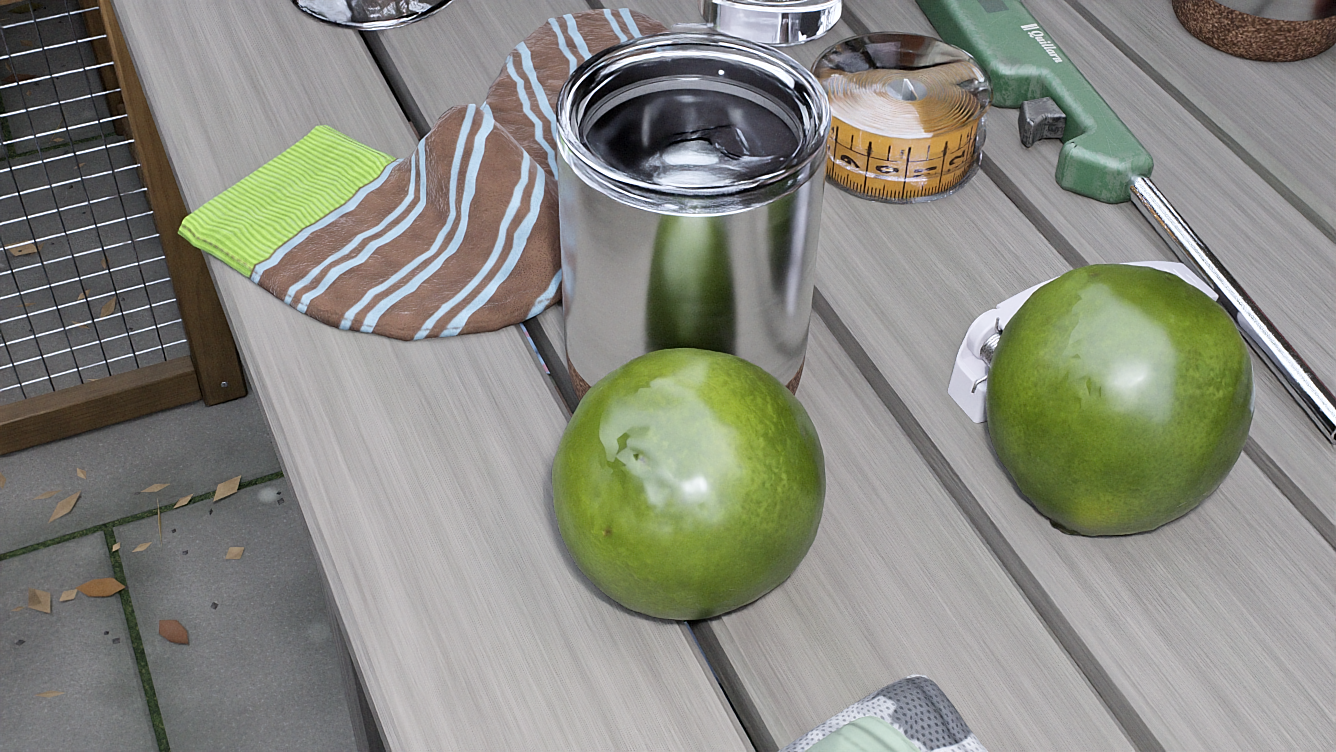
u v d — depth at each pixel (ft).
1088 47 2.095
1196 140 1.957
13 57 6.216
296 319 1.708
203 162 1.895
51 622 4.346
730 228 1.355
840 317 1.737
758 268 1.400
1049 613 1.488
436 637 1.423
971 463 1.579
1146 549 1.506
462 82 2.017
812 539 1.365
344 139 1.888
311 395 1.630
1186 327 1.371
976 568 1.487
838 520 1.525
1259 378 1.669
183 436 4.834
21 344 5.100
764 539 1.298
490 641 1.421
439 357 1.671
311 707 4.171
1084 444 1.384
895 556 1.496
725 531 1.279
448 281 1.723
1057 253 1.804
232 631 4.335
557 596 1.457
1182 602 1.463
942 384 1.655
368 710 3.305
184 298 4.605
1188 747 1.356
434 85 2.011
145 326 5.167
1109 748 1.354
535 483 1.552
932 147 1.814
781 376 1.529
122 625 4.344
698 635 1.493
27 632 4.321
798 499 1.317
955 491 1.597
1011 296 1.752
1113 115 1.886
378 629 1.428
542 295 1.712
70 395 4.749
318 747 4.088
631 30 2.064
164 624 4.339
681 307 1.413
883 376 1.677
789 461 1.309
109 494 4.669
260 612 4.381
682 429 1.289
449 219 1.768
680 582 1.299
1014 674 1.405
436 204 1.782
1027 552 1.507
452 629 1.430
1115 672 1.415
